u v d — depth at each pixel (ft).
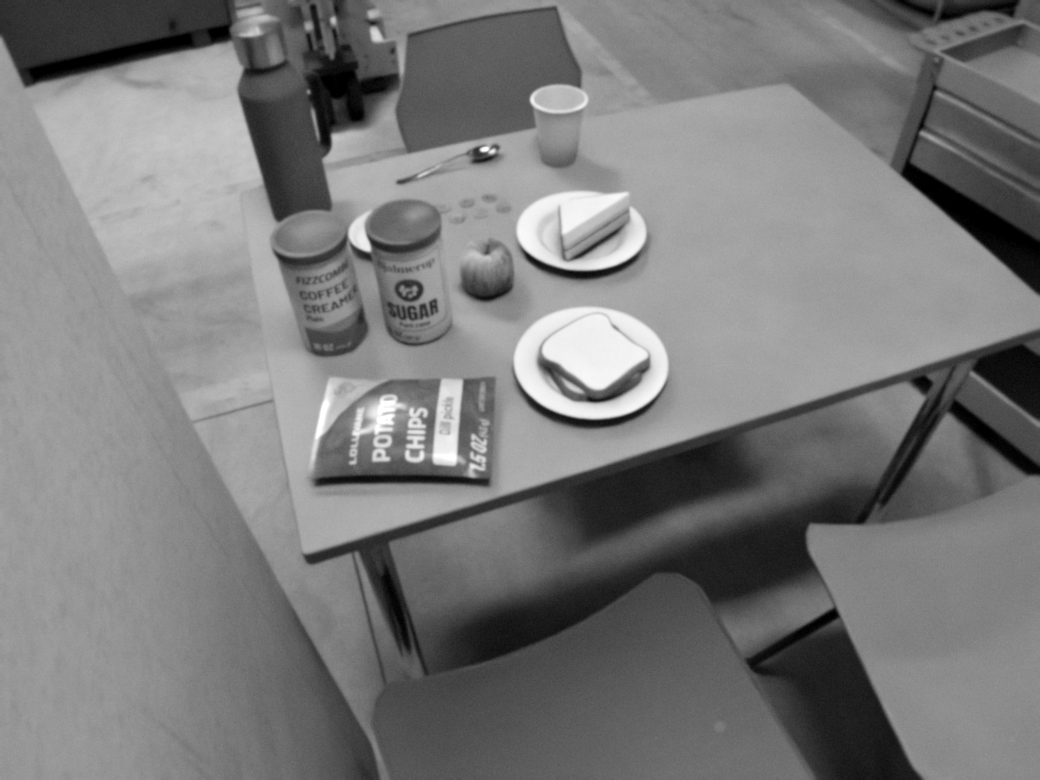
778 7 11.377
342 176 4.144
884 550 3.564
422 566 5.253
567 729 3.093
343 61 8.668
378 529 2.678
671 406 3.018
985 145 4.744
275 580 2.840
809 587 5.076
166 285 7.288
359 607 5.059
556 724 3.105
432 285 3.067
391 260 2.926
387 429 2.810
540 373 3.086
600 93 9.561
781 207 3.877
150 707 1.235
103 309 1.593
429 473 2.756
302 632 3.123
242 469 5.822
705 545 5.310
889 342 3.228
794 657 4.761
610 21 11.039
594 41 10.581
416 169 4.168
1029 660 3.219
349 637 4.920
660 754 3.017
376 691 4.684
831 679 4.657
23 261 1.204
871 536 3.626
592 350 3.087
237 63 10.469
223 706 1.667
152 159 8.842
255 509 5.581
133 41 10.432
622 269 3.570
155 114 9.582
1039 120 4.354
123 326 1.717
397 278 2.991
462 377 3.143
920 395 6.165
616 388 2.974
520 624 4.961
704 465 5.758
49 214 1.386
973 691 3.130
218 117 9.446
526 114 5.539
